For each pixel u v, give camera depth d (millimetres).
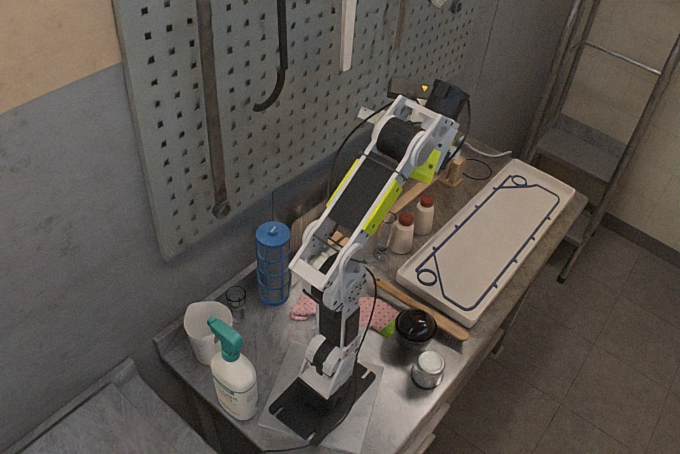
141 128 802
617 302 2578
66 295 865
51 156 716
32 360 866
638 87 2464
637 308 2559
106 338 1001
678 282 2715
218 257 1176
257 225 1237
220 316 1160
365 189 771
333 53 1099
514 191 1673
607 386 2220
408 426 1086
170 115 837
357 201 770
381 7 1149
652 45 2317
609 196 2462
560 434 2044
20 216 720
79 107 715
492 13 1693
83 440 897
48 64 643
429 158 831
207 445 1018
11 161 667
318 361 985
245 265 1281
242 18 851
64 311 878
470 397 2145
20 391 874
